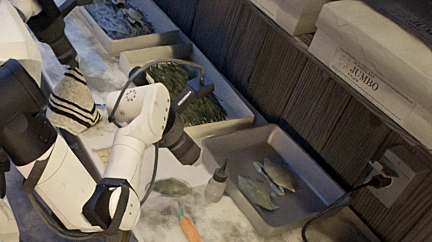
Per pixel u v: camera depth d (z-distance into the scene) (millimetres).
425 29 980
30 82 766
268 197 1385
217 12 1792
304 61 1470
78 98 1529
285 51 1531
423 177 1201
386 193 1251
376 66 955
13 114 779
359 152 1364
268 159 1492
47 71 1754
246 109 1600
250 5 1249
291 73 1528
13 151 812
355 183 1407
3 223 1241
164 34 1874
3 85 769
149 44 1880
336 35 1019
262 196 1379
